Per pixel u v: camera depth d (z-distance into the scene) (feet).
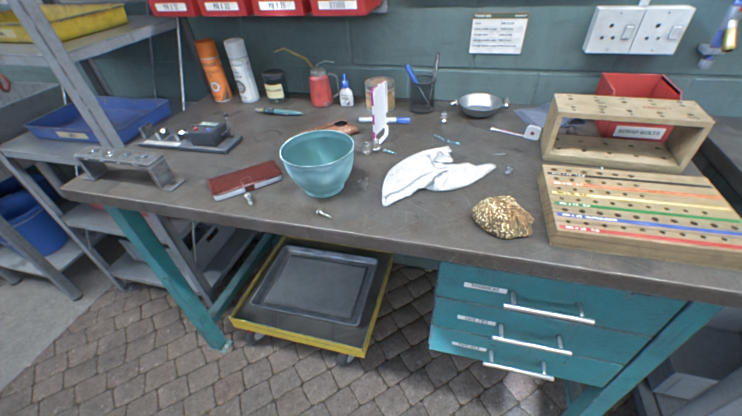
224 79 3.949
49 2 4.212
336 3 2.827
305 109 3.756
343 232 2.217
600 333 2.396
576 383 3.655
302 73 4.008
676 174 2.490
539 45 3.184
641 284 1.851
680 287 1.795
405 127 3.295
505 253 1.996
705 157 3.073
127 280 5.895
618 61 3.110
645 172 2.529
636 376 2.613
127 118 4.309
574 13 2.959
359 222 2.275
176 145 3.159
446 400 4.134
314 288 4.688
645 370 2.536
